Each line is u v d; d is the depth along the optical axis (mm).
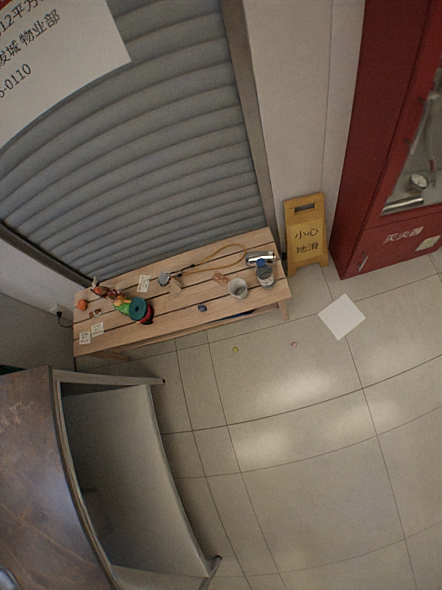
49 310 1224
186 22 366
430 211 943
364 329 1386
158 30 359
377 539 865
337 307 1447
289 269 1473
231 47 444
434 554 743
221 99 602
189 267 1110
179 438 1184
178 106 577
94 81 398
